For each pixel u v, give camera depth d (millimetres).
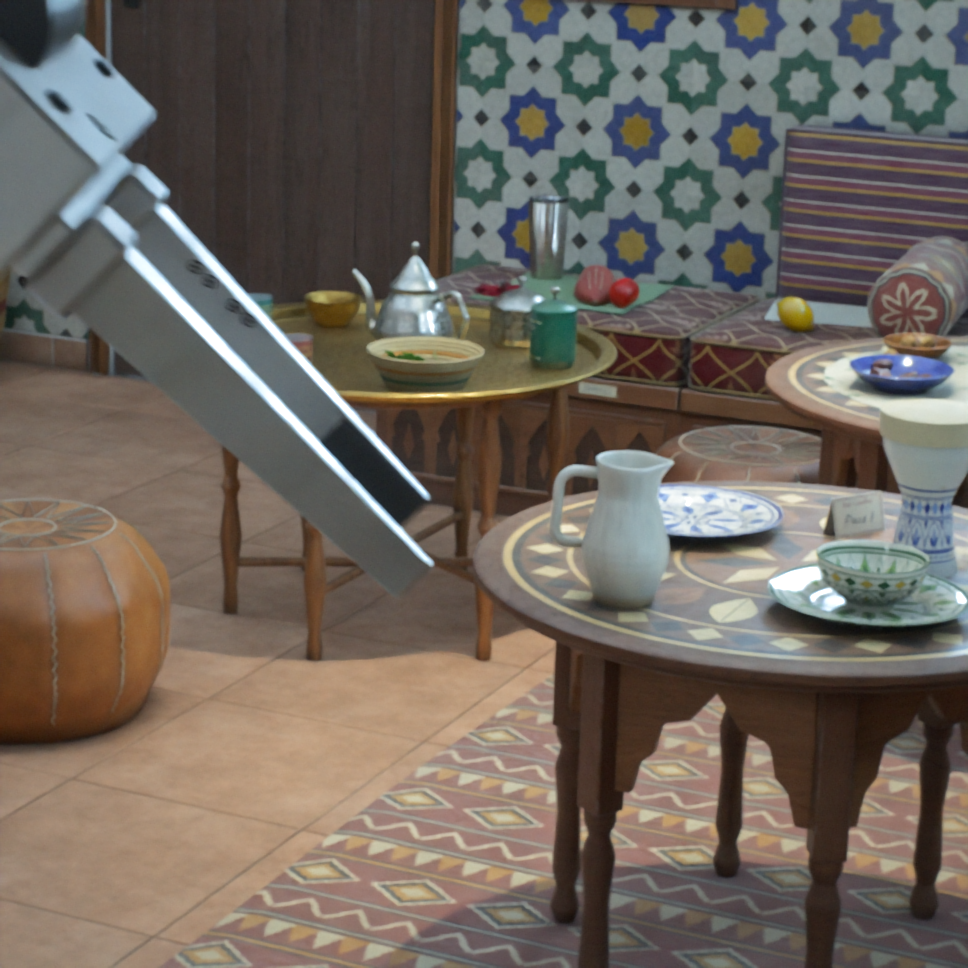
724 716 3508
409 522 5259
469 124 5875
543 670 4398
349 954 3296
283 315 4828
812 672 2775
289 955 3288
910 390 4050
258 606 4694
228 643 4488
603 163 5753
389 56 5930
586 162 5771
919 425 3048
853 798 2942
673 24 5606
